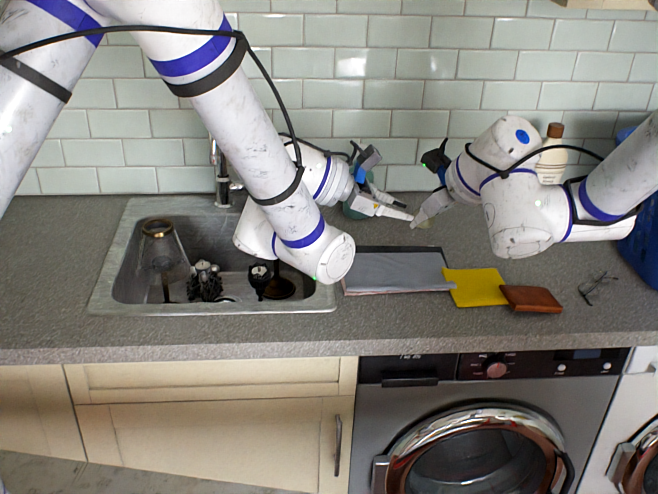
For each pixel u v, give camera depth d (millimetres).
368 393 1369
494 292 1331
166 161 1622
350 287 1320
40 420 1306
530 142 1069
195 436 1367
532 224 1006
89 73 1487
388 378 1313
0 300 1262
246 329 1211
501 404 1400
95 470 924
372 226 1564
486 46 1529
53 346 1151
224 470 1434
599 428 1510
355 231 1540
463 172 1134
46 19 749
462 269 1397
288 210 1020
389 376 1319
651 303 1324
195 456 1401
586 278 1397
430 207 1217
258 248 1203
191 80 784
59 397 1265
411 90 1574
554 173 1575
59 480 907
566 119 1648
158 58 762
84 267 1372
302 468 1451
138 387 1275
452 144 1662
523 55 1548
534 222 1008
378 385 1359
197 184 1664
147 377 1265
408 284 1345
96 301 1266
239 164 931
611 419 1482
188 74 776
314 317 1249
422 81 1564
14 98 751
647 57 1575
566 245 1516
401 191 1734
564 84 1597
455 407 1402
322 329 1218
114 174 1630
